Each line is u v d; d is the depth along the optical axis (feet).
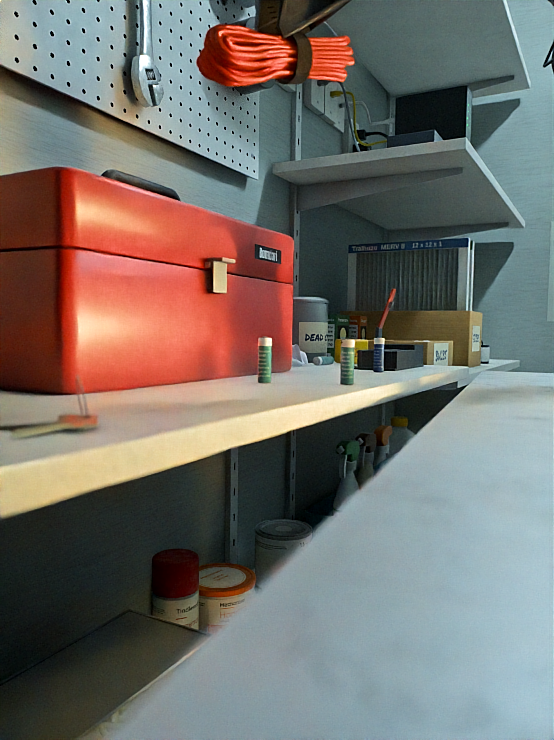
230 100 3.539
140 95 2.769
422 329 4.638
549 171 5.952
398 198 4.764
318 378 2.417
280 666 0.317
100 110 2.669
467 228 5.865
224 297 2.289
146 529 3.155
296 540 3.588
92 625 2.843
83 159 2.672
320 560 0.465
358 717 0.276
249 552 4.106
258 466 4.163
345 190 4.225
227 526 3.814
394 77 5.691
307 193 4.365
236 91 3.590
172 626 2.475
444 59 5.301
